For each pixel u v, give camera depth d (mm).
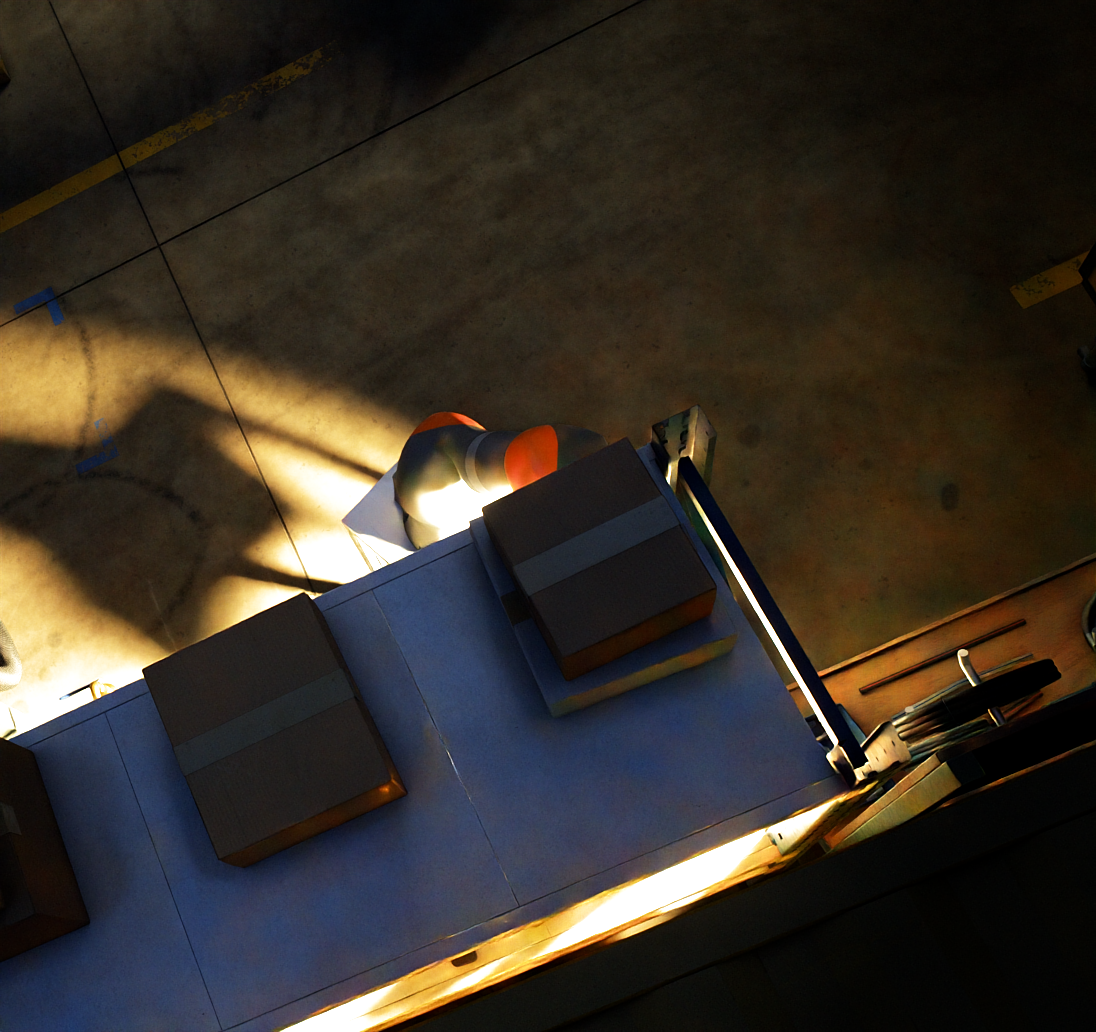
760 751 2224
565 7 4971
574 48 4913
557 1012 1670
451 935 2273
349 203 4980
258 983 2334
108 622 4761
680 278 4558
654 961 1657
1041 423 4120
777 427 4330
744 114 4664
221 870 2407
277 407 4823
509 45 4989
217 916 2386
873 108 4546
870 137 4520
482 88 4968
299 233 5000
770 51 4705
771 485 4283
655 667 2202
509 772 2322
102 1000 2398
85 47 5514
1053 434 4102
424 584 2457
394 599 2464
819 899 1628
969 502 4111
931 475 4163
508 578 2295
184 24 5413
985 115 4437
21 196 5387
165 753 2497
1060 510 4036
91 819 2499
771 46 4709
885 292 4360
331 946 2319
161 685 2371
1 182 5434
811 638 4122
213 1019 2337
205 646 2369
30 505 4978
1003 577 4026
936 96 4500
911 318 4315
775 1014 1620
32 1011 2426
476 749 2348
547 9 4989
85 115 5416
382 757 2238
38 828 2403
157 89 5358
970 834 1605
